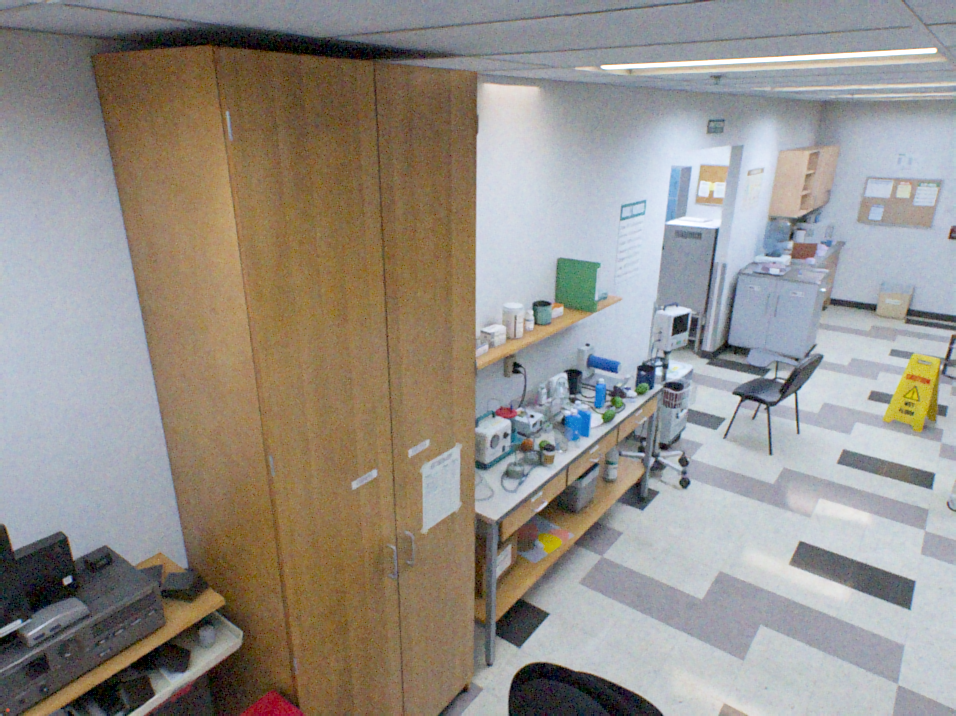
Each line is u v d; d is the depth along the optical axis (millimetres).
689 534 4163
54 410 1821
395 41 1693
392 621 2363
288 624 1949
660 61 2262
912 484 4761
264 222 1566
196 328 1778
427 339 2165
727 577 3780
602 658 3210
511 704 2018
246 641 2160
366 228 1835
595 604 3561
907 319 8622
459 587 2697
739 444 5311
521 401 3738
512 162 3310
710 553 3985
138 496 2076
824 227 8544
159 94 1564
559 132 3606
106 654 1739
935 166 8153
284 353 1700
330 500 1962
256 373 1664
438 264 2126
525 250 3593
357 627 2206
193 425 1952
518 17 1267
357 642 2224
